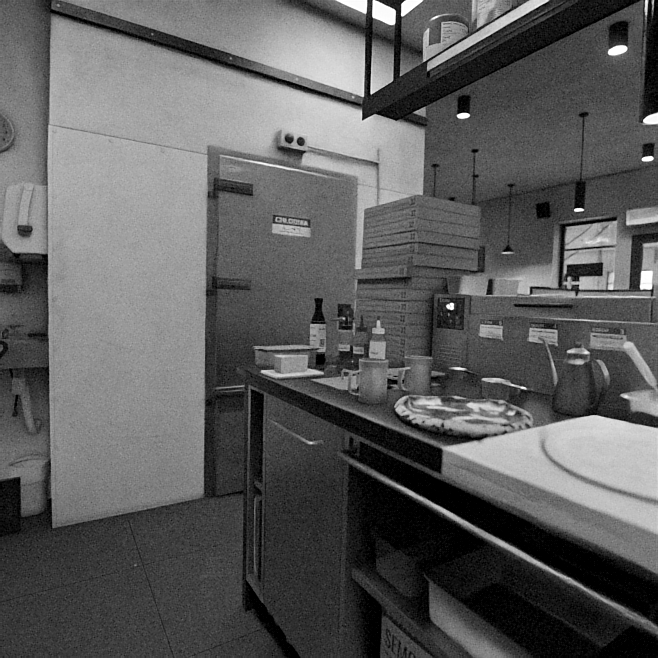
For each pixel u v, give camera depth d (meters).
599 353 1.119
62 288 2.138
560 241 6.819
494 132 4.693
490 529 1.272
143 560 1.939
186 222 2.429
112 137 2.210
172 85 2.347
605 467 0.611
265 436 1.461
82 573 1.830
